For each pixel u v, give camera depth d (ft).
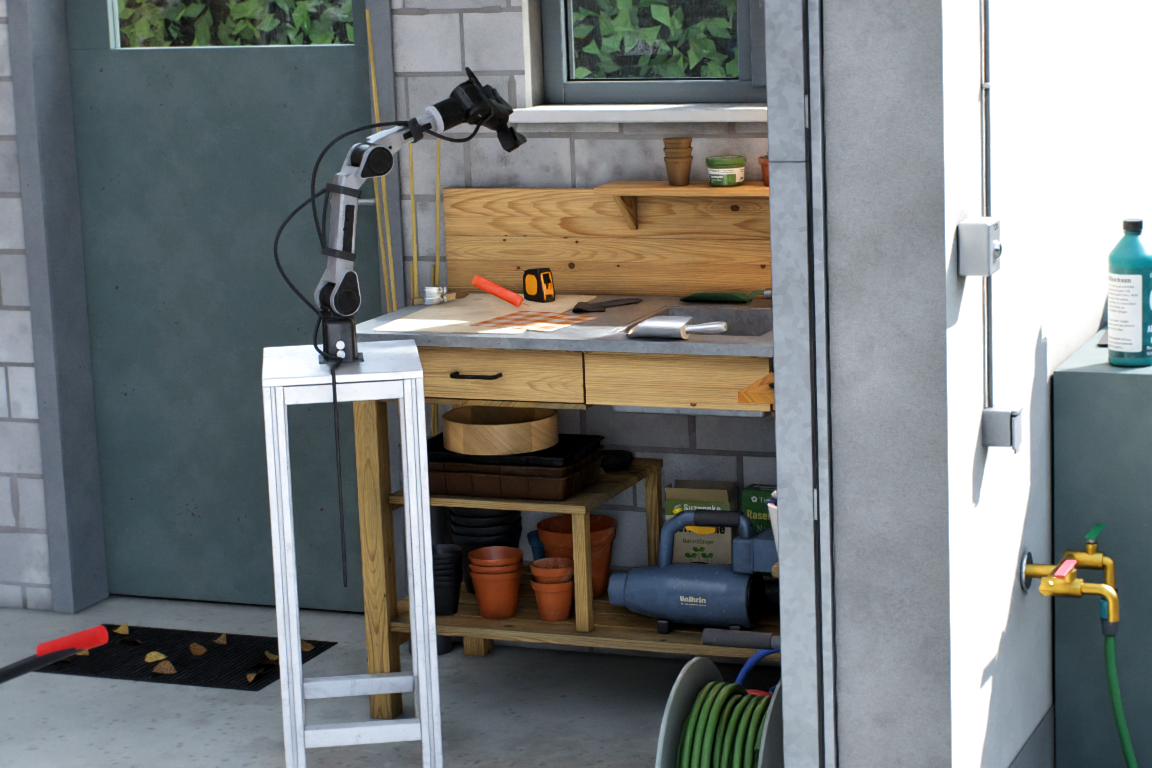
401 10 19.825
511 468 18.224
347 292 17.103
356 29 20.575
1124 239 14.720
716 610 17.831
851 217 12.614
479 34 19.624
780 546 13.263
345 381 16.732
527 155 19.659
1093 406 14.716
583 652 20.245
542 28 19.796
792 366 13.060
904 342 12.631
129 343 21.898
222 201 21.313
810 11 12.464
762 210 18.899
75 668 20.289
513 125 19.655
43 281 21.443
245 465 21.694
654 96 19.560
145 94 21.397
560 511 18.077
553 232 19.545
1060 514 14.904
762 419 19.346
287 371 16.912
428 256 20.130
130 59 21.389
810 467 13.123
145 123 21.448
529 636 18.254
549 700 19.074
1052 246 14.734
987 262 12.621
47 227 21.383
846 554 12.944
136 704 19.368
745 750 14.527
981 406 13.262
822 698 13.099
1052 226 14.716
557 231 19.532
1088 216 15.665
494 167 19.779
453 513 19.257
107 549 22.363
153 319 21.766
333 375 16.651
